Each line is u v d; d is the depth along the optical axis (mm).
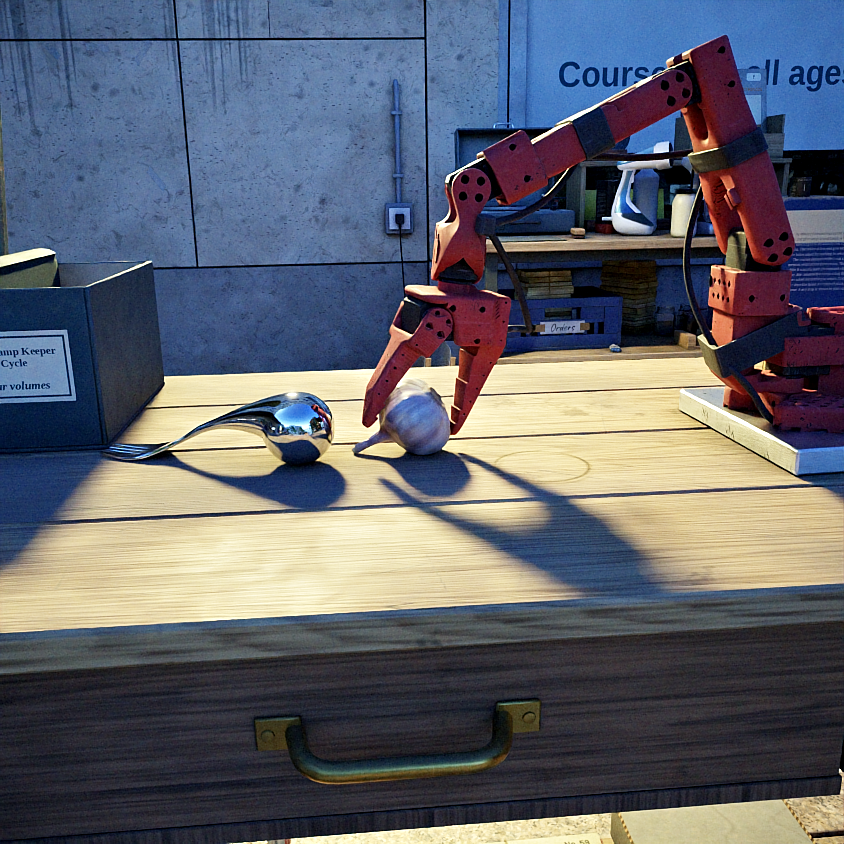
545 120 3621
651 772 425
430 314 526
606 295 2846
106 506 489
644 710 414
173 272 3415
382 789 413
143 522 465
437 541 433
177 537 444
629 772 424
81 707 386
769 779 433
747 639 408
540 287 2809
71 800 399
